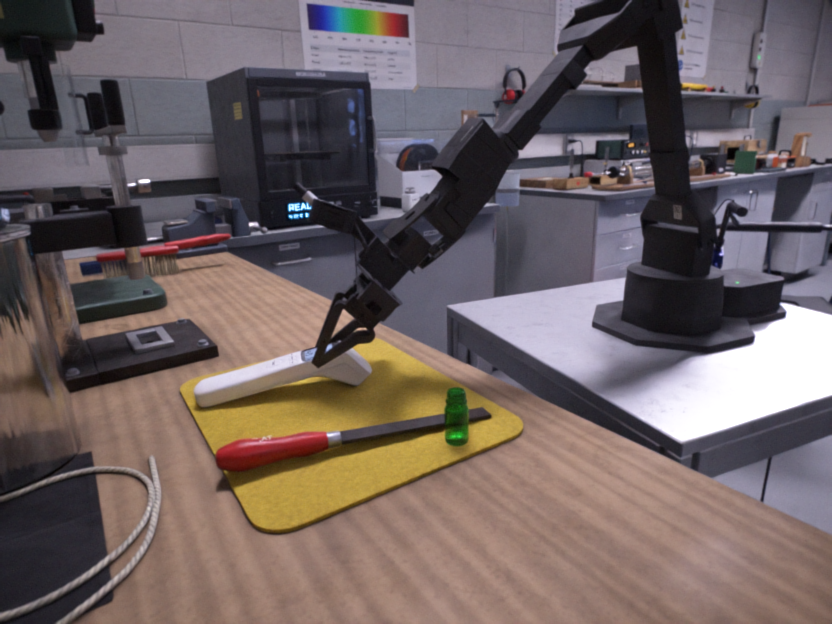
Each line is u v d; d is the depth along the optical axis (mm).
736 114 4460
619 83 3212
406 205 2098
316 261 1870
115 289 967
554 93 580
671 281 699
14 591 339
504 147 574
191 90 2074
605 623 304
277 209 1765
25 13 772
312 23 2279
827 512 1695
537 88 593
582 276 2704
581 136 3347
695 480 426
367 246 570
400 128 2646
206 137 2144
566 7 3091
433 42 2641
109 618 318
